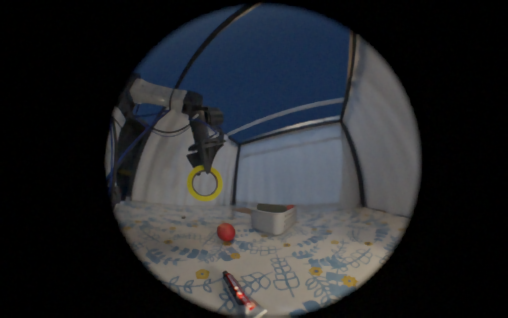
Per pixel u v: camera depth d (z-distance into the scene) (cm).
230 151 124.3
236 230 35.9
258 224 38.2
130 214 12.5
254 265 14.3
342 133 74.5
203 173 84.4
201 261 11.9
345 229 25.2
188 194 65.7
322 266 11.0
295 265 13.6
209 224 37.0
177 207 48.9
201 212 54.4
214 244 21.1
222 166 108.1
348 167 64.0
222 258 15.3
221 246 20.9
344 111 62.0
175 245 13.5
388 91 13.1
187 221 32.7
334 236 23.0
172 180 54.4
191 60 27.6
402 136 13.2
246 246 23.3
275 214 34.9
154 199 38.0
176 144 61.3
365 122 38.4
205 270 9.6
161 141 48.4
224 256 16.3
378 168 32.8
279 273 11.5
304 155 90.0
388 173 23.6
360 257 8.4
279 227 33.3
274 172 101.2
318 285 6.4
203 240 21.6
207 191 84.1
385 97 15.9
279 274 11.2
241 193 114.6
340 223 32.7
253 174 114.1
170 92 15.4
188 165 70.0
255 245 24.4
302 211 74.2
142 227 11.7
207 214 53.1
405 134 11.3
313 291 5.4
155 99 12.9
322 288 5.5
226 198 106.2
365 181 48.4
